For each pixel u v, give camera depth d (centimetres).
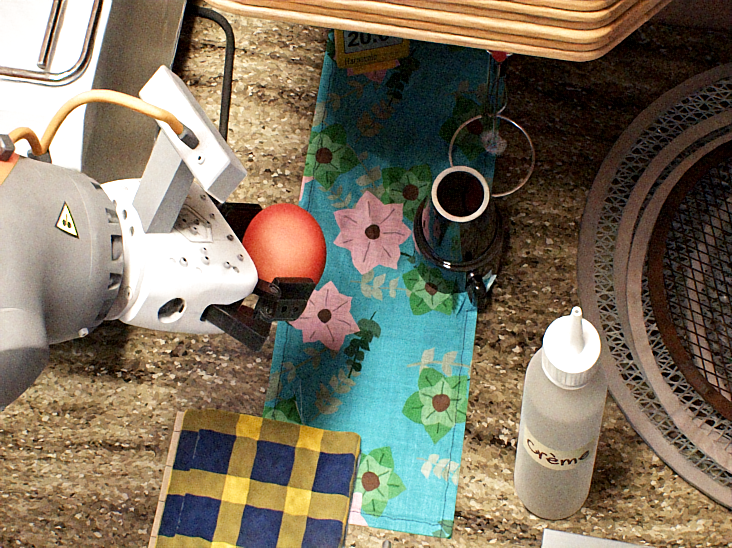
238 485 154.4
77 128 136.3
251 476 154.7
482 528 153.8
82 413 158.7
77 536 153.6
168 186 127.9
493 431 157.8
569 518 154.2
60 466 156.5
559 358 138.9
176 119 123.9
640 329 160.2
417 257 163.0
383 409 158.7
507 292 164.0
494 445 157.2
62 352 161.4
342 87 173.9
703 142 169.6
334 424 158.1
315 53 175.8
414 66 175.0
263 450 155.7
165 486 155.4
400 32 122.8
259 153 170.7
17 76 137.0
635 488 155.4
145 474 156.1
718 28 177.1
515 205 168.1
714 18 176.2
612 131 171.7
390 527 153.8
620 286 162.5
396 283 164.3
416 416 158.4
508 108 172.9
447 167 169.8
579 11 118.7
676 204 165.1
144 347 161.6
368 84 174.0
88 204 123.8
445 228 158.6
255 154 170.7
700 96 173.4
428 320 162.6
